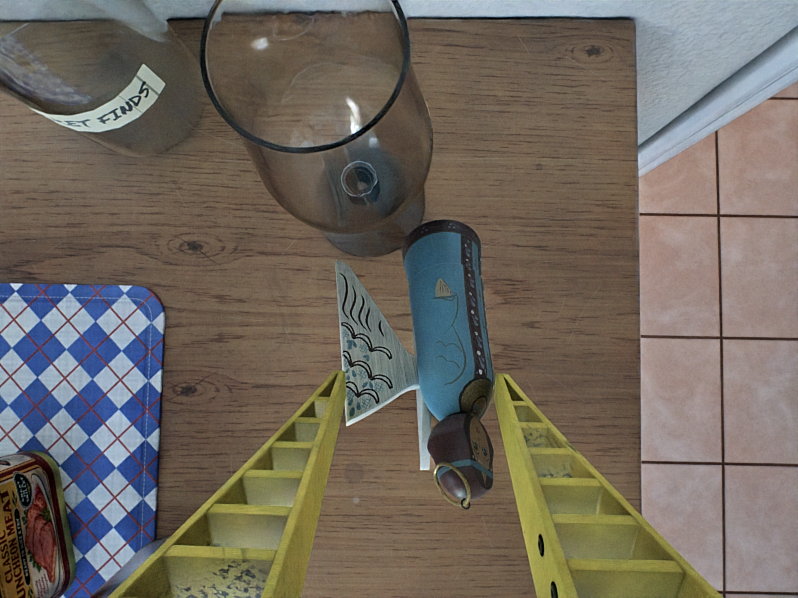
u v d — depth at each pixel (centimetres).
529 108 30.9
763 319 117.5
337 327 30.4
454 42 31.3
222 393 30.4
